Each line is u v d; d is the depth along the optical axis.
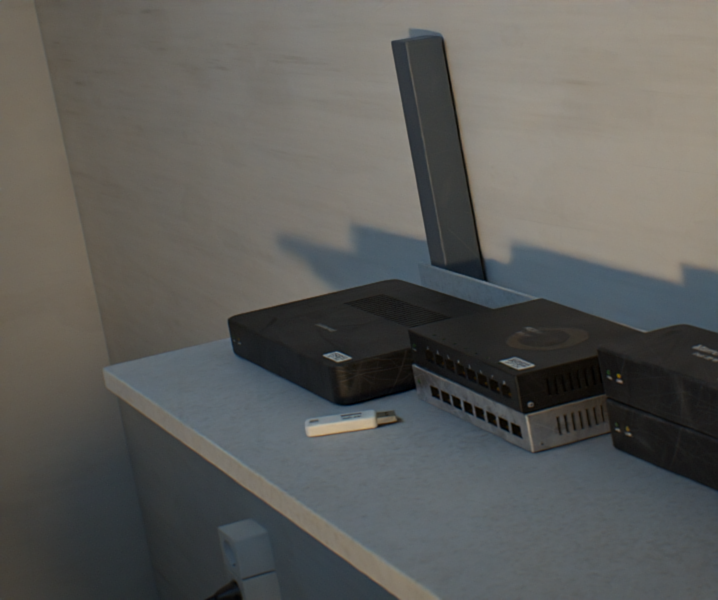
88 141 2.626
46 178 2.761
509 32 1.360
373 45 1.600
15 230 2.747
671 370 0.969
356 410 1.195
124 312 2.663
